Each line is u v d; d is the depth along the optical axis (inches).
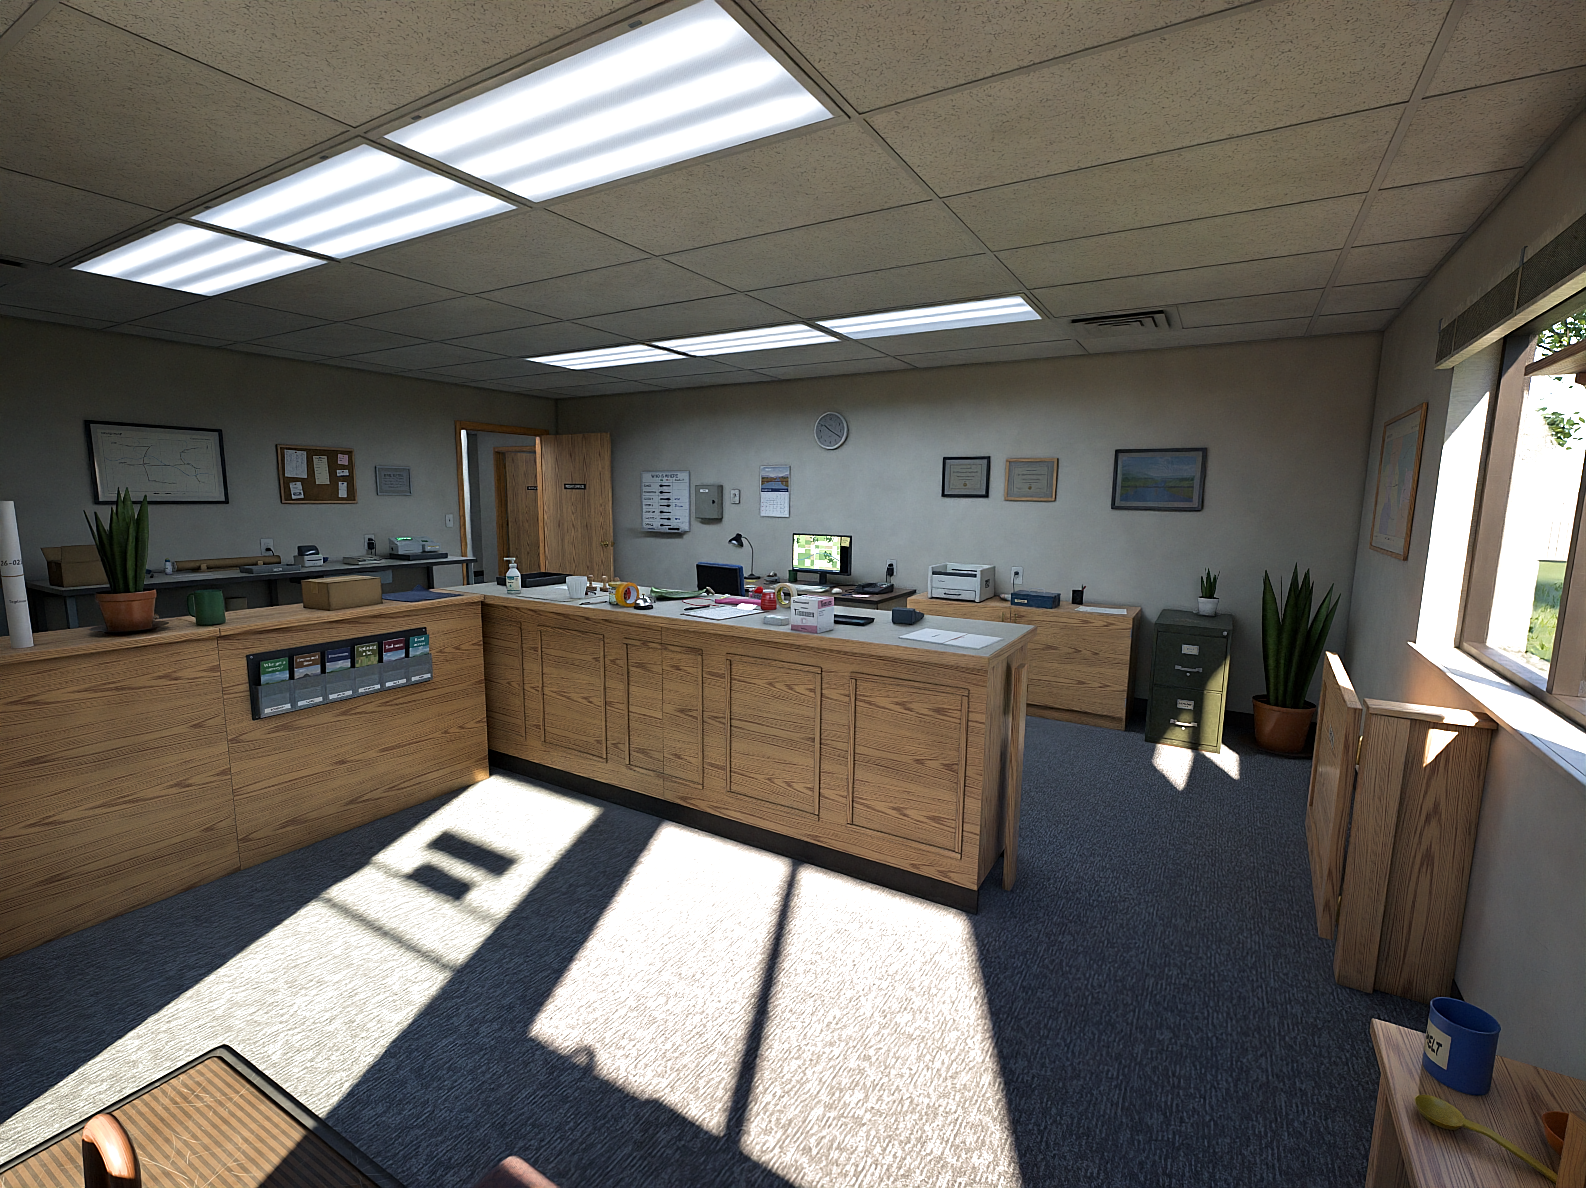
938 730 100.31
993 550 213.90
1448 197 91.99
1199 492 184.53
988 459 210.89
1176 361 184.41
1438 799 81.56
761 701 115.26
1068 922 99.74
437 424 256.18
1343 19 58.30
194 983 85.36
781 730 113.92
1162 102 70.78
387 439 241.54
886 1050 76.30
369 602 126.62
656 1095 70.25
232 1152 63.31
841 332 170.56
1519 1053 65.20
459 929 96.50
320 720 118.72
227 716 107.43
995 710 100.67
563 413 298.39
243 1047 75.66
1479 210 95.93
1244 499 180.33
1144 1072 73.78
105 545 98.45
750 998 83.93
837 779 109.66
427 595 138.77
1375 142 78.14
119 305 154.57
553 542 297.74
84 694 93.60
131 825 98.83
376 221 103.71
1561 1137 45.57
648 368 224.58
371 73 67.45
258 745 111.26
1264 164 83.57
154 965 88.49
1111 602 198.90
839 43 62.16
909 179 88.64
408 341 188.24
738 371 227.06
